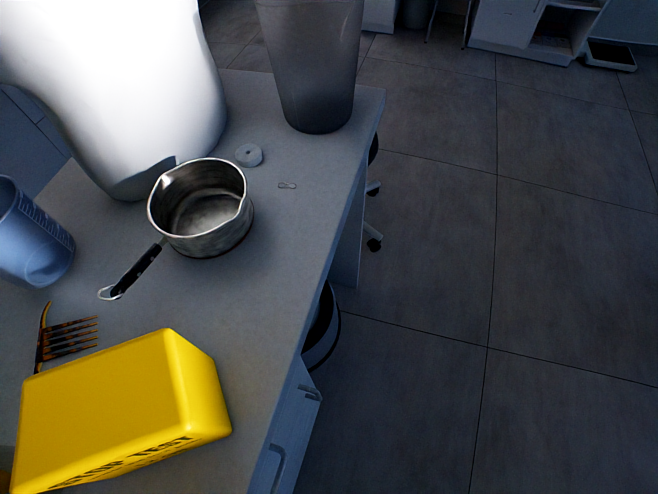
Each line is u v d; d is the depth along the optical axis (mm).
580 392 1150
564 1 1931
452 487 1019
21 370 370
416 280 1412
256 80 655
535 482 1011
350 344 1283
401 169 1730
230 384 364
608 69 2258
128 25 320
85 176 535
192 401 258
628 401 1124
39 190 1548
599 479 1006
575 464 1031
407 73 2191
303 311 406
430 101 2026
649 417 1095
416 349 1265
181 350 280
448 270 1431
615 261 1429
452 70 2215
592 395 1142
